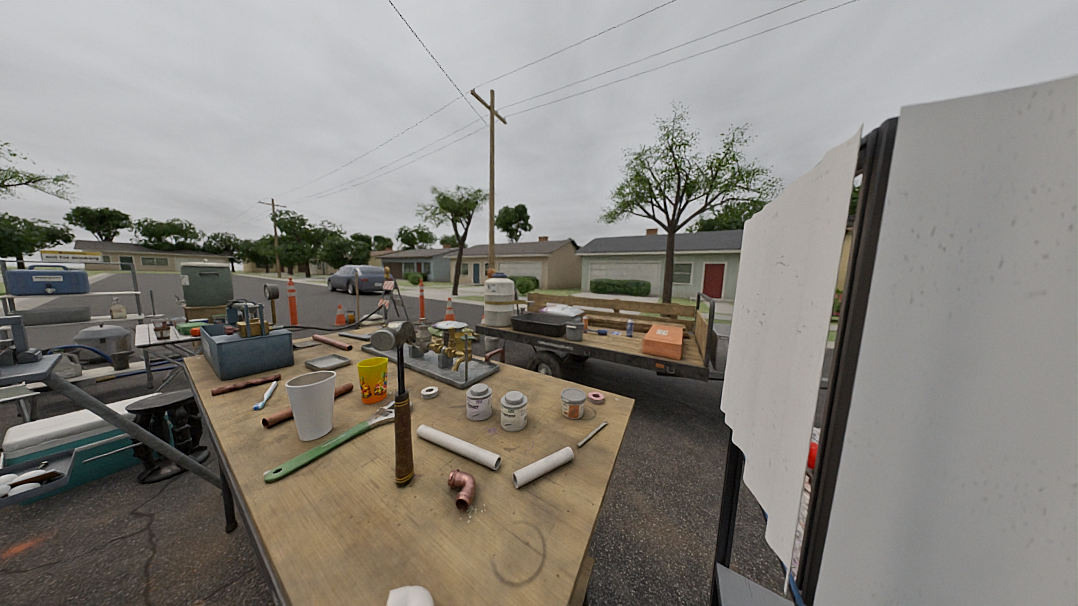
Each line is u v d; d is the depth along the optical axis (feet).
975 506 0.812
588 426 2.127
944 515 0.844
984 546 0.810
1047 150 0.697
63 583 3.010
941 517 0.846
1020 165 0.722
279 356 3.140
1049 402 0.723
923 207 0.802
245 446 1.781
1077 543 0.709
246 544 3.486
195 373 2.950
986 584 0.815
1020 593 0.777
